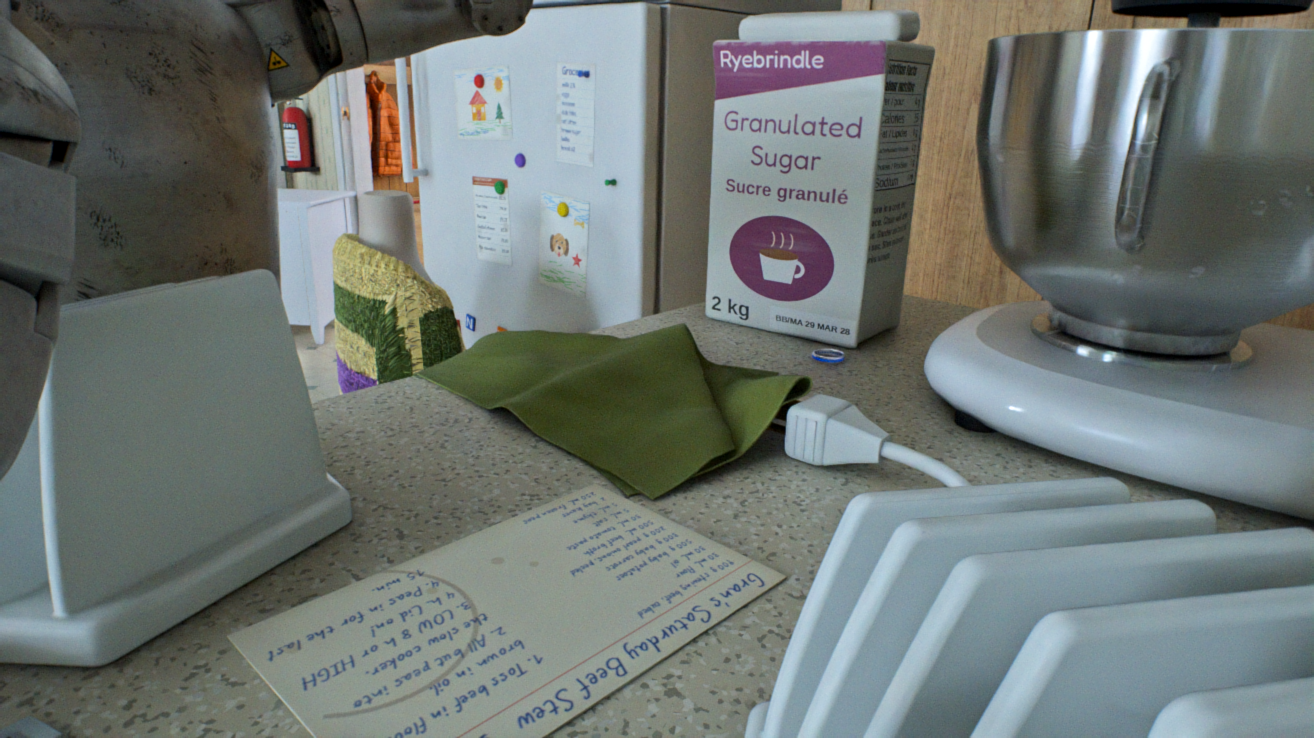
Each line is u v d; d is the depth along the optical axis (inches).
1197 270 14.47
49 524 9.06
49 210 5.89
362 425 16.22
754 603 10.94
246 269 22.24
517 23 27.23
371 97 170.92
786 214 21.76
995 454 15.72
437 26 26.37
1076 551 5.47
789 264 22.12
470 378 18.70
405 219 57.41
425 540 12.21
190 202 19.89
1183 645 4.52
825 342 22.28
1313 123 13.04
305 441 12.11
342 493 12.40
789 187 21.52
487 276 76.36
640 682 9.42
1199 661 4.58
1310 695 3.59
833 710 6.58
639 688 9.32
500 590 11.00
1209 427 13.89
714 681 9.47
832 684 6.54
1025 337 18.27
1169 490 14.45
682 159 63.86
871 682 6.56
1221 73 13.15
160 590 9.91
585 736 8.61
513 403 16.55
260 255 22.78
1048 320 19.10
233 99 20.99
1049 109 15.05
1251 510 13.81
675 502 13.55
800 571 11.70
